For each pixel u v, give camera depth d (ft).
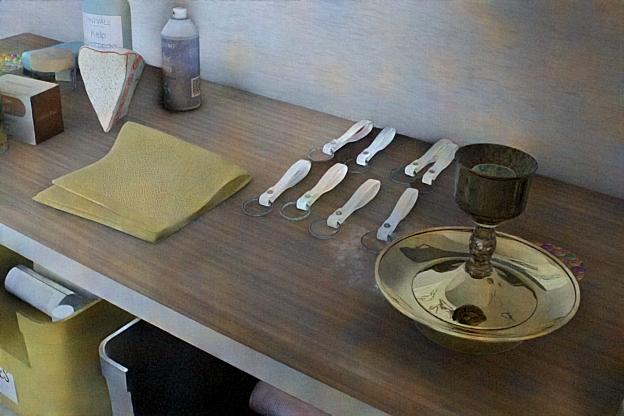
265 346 1.956
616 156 2.651
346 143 3.006
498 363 1.845
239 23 3.397
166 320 2.275
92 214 2.381
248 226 2.393
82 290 4.060
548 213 2.554
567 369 1.831
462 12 2.784
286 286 2.107
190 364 3.214
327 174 2.631
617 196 2.702
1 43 4.070
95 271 2.282
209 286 2.090
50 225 2.347
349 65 3.151
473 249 1.885
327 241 2.331
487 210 1.762
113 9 3.201
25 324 2.886
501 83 2.801
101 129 3.037
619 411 2.771
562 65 2.643
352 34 3.087
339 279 2.149
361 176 2.746
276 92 3.423
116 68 2.856
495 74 2.801
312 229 2.393
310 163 2.732
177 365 3.141
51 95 2.887
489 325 1.831
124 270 2.189
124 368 2.635
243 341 1.999
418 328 1.953
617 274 2.227
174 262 2.190
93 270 2.287
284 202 2.545
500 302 1.882
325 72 3.232
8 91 2.830
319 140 3.021
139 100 3.343
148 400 3.041
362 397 1.823
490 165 1.859
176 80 3.186
